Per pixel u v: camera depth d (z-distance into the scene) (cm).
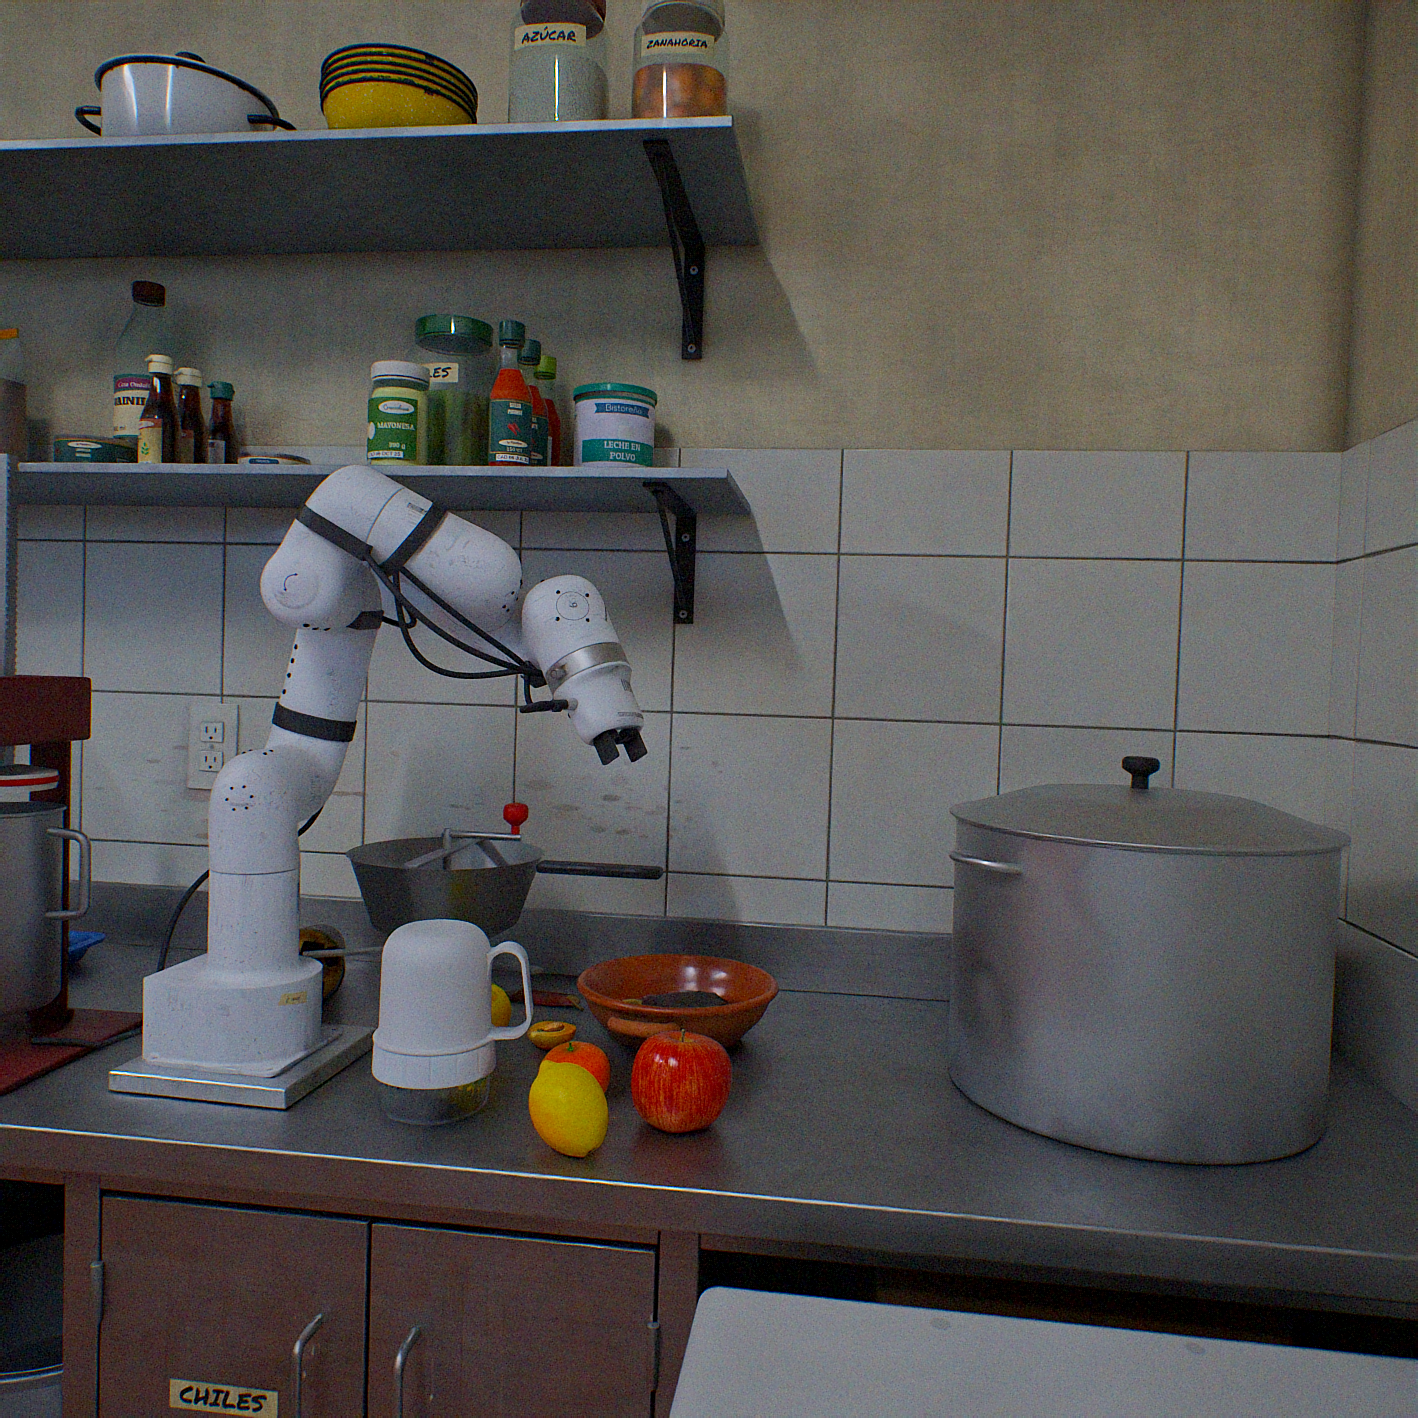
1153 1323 96.4
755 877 139.3
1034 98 132.5
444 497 131.8
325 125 144.2
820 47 135.6
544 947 141.0
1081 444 132.8
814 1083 106.1
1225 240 130.1
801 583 137.4
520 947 97.4
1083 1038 92.6
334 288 144.6
